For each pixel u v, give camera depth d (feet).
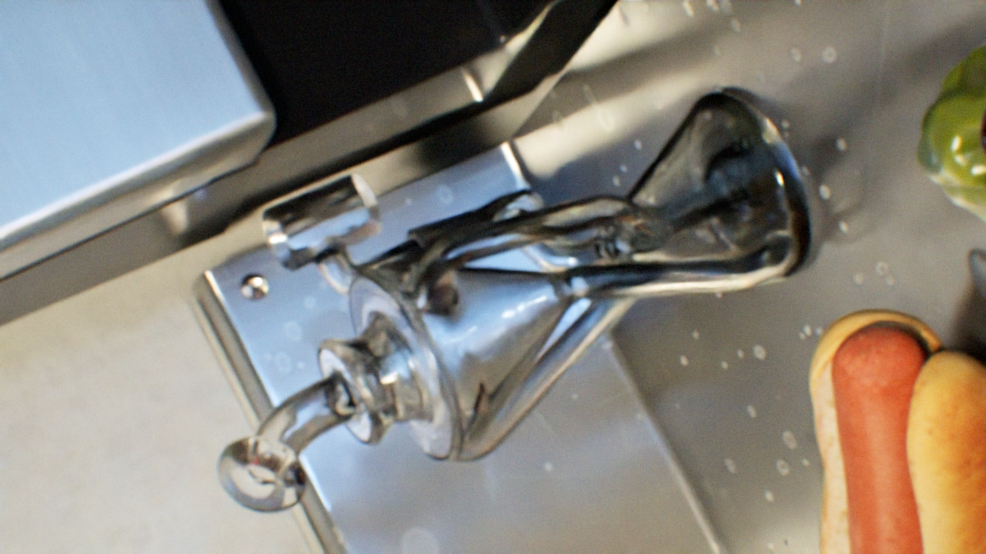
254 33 1.907
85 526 2.048
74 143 1.815
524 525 2.095
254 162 1.904
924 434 1.510
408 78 1.923
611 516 2.122
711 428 2.062
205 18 1.850
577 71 2.011
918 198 1.611
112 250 1.942
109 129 1.821
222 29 1.852
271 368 2.072
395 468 2.077
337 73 1.912
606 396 2.157
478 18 1.950
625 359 2.166
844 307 1.763
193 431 2.102
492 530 2.085
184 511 2.077
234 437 2.111
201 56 1.842
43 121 1.817
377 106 1.930
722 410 2.027
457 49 1.939
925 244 1.627
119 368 2.100
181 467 2.089
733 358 1.966
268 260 2.103
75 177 1.809
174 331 2.126
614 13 1.905
